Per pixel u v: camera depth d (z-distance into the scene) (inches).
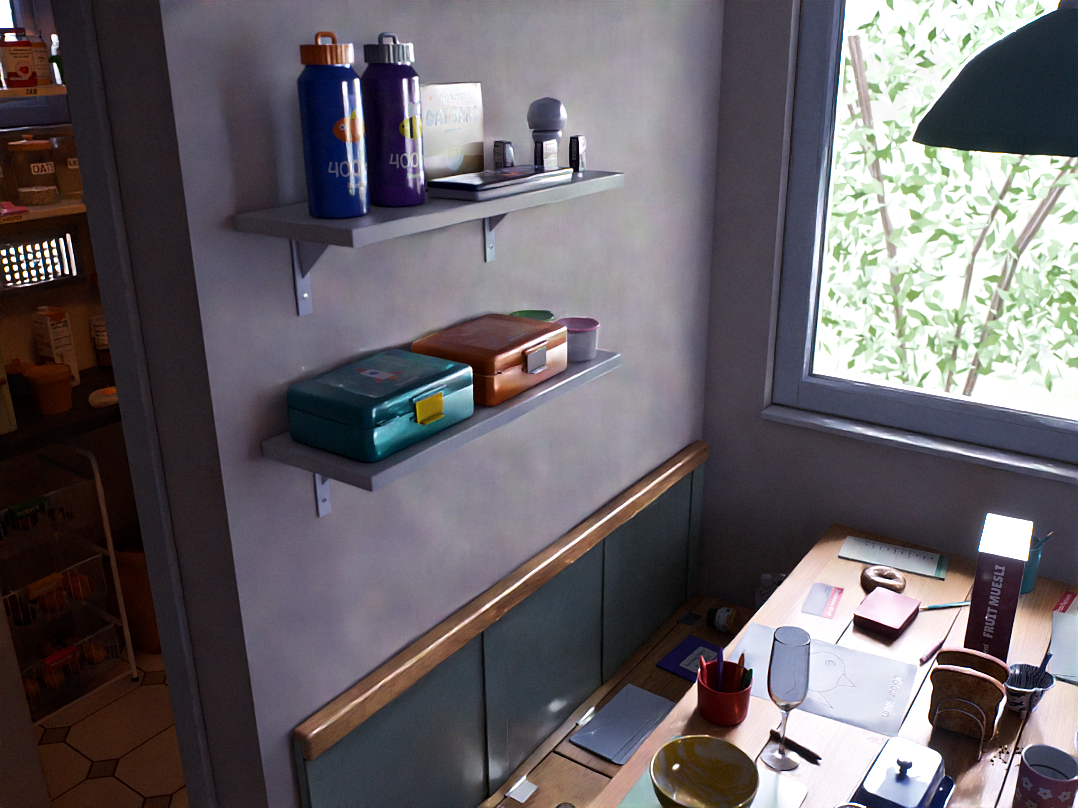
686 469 86.36
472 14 53.57
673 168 76.72
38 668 106.14
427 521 58.97
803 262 82.98
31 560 113.00
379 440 43.89
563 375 55.80
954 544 80.71
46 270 107.80
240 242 43.58
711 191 83.31
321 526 51.40
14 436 93.86
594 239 68.84
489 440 62.79
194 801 55.83
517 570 67.82
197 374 44.00
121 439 119.95
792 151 80.72
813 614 71.01
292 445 46.23
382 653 57.76
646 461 82.77
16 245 104.49
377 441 43.80
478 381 50.57
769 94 78.65
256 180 43.66
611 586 79.17
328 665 53.95
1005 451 77.67
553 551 70.34
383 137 43.01
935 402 80.33
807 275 83.14
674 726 59.44
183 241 41.71
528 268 62.75
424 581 59.86
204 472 46.03
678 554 90.17
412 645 59.35
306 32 44.37
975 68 42.74
